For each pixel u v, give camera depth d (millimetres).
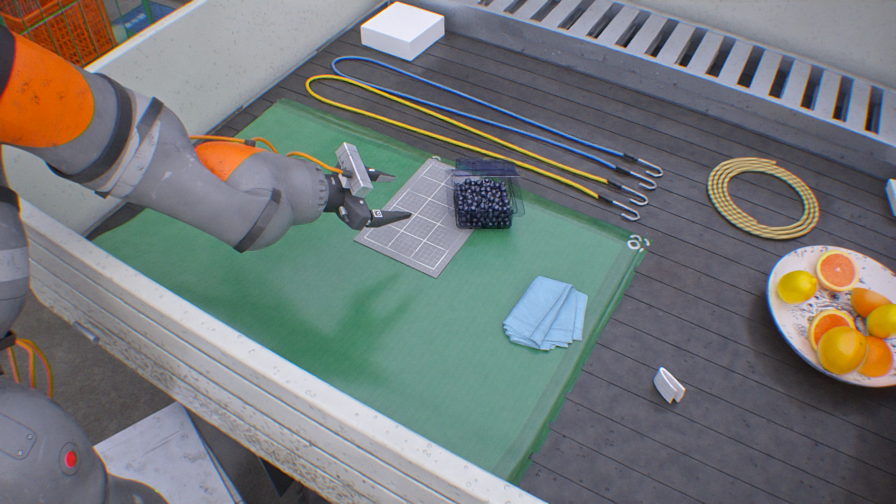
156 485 1036
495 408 1002
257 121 1481
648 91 1554
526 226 1260
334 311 1125
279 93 1555
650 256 1212
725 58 1627
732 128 1472
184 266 1179
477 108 1512
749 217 1268
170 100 1314
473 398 1014
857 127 1340
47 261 940
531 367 1052
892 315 993
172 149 795
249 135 1447
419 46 1647
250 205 868
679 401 1010
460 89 1562
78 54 2448
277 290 1155
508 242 1233
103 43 2595
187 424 1113
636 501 903
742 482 917
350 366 1039
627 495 910
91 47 2489
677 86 1500
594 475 931
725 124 1482
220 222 858
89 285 870
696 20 1656
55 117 655
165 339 828
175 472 1053
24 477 636
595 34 1664
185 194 819
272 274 1180
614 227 1260
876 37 1430
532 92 1556
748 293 1152
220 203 843
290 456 876
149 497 969
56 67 651
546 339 1078
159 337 853
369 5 1797
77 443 709
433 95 1546
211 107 1427
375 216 1055
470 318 1117
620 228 1258
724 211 1279
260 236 907
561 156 1400
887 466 920
